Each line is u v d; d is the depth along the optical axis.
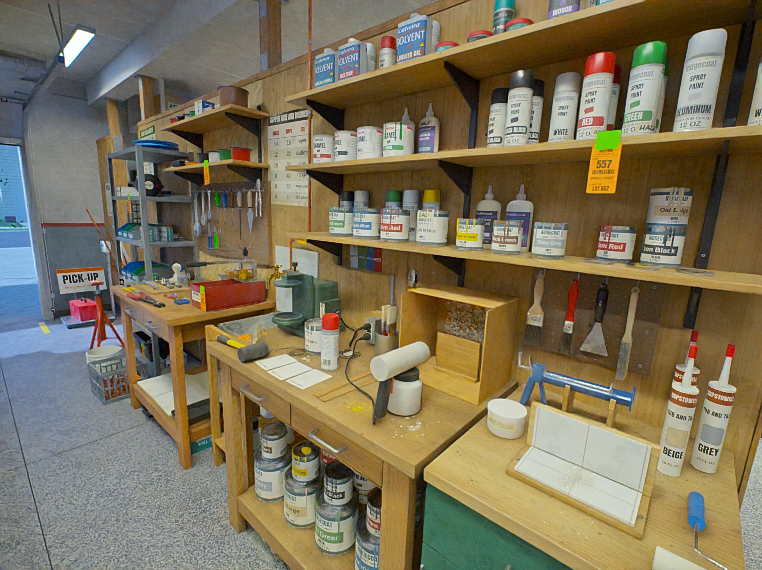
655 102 0.808
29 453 2.125
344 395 1.148
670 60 0.930
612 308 1.062
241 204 2.316
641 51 0.804
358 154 1.409
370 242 1.369
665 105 0.947
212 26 2.407
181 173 2.609
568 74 0.975
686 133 0.748
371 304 1.741
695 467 0.865
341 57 1.450
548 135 1.142
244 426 1.783
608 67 0.853
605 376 1.118
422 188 1.474
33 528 1.638
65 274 4.567
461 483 0.789
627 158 0.994
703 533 0.680
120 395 2.766
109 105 4.161
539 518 0.703
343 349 1.531
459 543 0.807
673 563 0.579
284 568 1.512
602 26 0.874
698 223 0.933
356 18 2.740
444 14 1.321
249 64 3.703
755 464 2.291
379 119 1.575
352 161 1.380
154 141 2.655
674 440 0.820
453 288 1.351
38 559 1.496
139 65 3.202
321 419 1.058
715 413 0.825
